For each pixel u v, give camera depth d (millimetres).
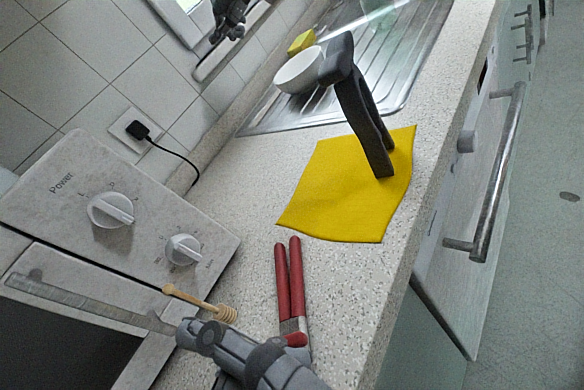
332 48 265
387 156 319
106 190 284
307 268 324
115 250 295
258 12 815
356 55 635
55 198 257
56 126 536
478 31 418
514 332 836
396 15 642
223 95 781
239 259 411
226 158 705
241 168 612
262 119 739
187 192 714
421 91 408
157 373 340
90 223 277
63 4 525
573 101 1171
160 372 361
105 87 586
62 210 261
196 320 181
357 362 232
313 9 988
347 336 250
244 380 136
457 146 441
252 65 842
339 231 330
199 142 732
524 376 763
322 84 245
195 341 163
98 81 577
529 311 845
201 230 363
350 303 267
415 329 428
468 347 676
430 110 371
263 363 135
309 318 283
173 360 361
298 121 585
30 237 253
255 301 340
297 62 715
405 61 487
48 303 260
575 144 1062
